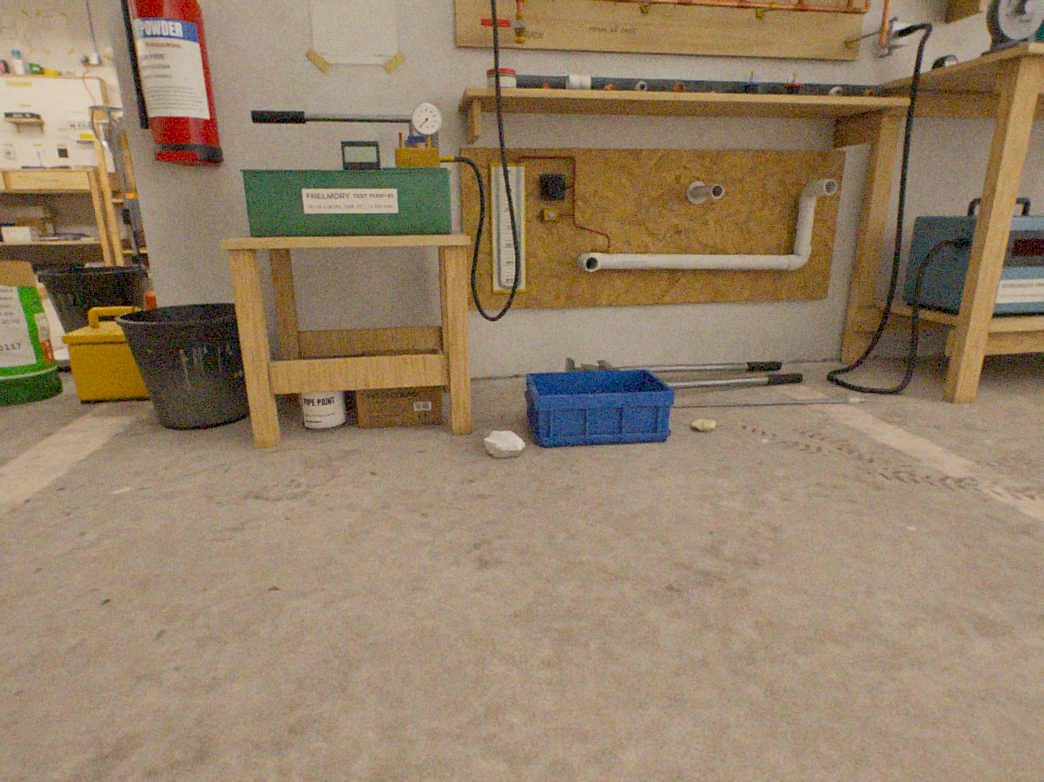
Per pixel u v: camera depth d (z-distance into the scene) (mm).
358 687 673
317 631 763
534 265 1803
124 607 813
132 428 1490
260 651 729
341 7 1553
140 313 1526
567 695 659
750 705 644
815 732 610
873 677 681
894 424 1476
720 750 591
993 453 1298
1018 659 707
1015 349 1659
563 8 1628
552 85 1534
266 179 1306
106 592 845
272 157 1621
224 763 581
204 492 1146
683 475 1202
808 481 1172
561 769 572
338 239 1256
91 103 5328
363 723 625
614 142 1763
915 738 602
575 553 932
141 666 706
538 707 644
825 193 1749
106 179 5091
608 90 1508
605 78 1551
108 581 870
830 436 1402
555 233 1787
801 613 790
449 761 581
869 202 1886
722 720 625
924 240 1812
